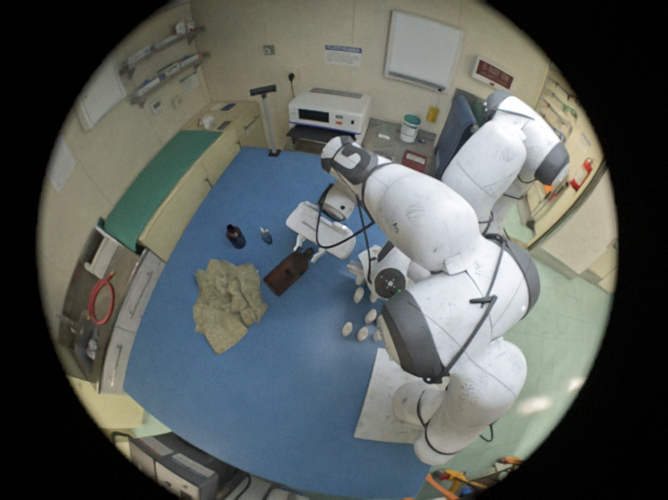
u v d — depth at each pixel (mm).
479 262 212
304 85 1392
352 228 967
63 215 637
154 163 1245
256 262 886
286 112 1644
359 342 742
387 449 547
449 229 207
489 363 181
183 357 687
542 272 1812
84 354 723
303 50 1142
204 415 586
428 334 194
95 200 904
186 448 725
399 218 252
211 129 1418
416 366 199
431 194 227
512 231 2069
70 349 627
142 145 1167
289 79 1315
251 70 1344
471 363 192
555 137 213
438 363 191
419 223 222
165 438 704
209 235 946
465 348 183
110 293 873
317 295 825
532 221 2021
